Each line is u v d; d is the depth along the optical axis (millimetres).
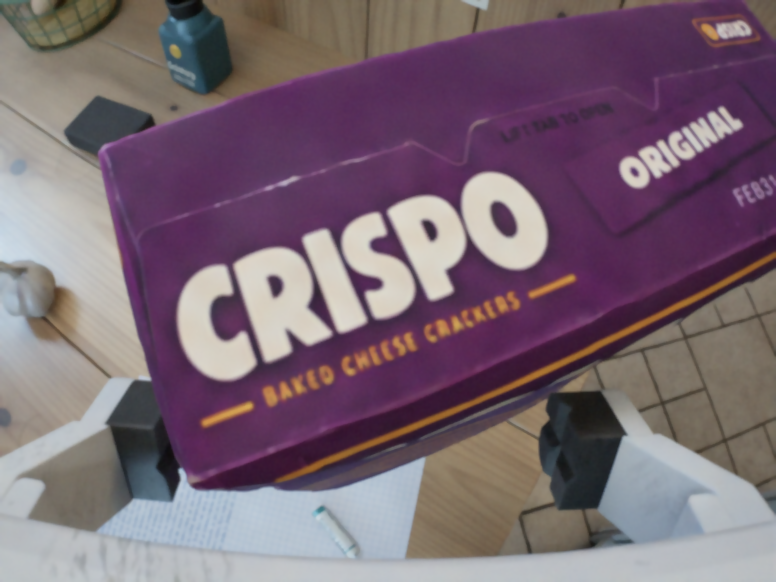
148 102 554
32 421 386
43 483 66
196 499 373
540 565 53
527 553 1144
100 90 563
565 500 93
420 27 512
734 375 1374
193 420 71
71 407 396
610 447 88
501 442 409
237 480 72
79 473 78
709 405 1329
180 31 488
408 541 371
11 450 372
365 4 523
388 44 553
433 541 372
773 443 1282
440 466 398
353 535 370
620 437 88
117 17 632
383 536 371
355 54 591
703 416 1314
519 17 443
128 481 89
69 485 76
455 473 396
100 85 567
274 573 51
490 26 468
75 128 501
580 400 98
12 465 69
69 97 557
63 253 461
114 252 464
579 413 94
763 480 1233
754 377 1373
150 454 86
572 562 53
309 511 376
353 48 584
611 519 91
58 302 437
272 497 379
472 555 368
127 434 84
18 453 72
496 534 376
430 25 504
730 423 1307
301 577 51
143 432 84
